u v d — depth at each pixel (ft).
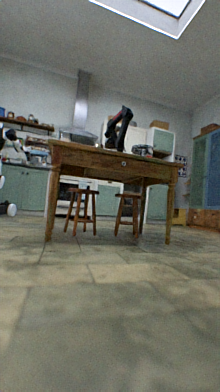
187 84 13.171
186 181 16.273
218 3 7.964
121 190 12.438
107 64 12.001
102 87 14.009
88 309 1.793
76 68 12.619
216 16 8.492
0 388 0.984
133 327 1.586
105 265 3.147
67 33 10.055
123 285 2.414
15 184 10.429
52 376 1.077
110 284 2.407
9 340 1.318
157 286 2.481
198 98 14.652
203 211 12.077
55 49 11.195
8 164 10.316
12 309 1.680
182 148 16.210
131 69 12.240
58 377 1.075
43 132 12.616
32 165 10.623
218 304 2.141
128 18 8.952
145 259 3.754
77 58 11.735
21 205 10.514
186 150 16.341
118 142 5.293
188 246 5.652
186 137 16.369
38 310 1.701
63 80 13.108
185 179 16.244
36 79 12.543
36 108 12.506
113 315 1.734
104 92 14.051
